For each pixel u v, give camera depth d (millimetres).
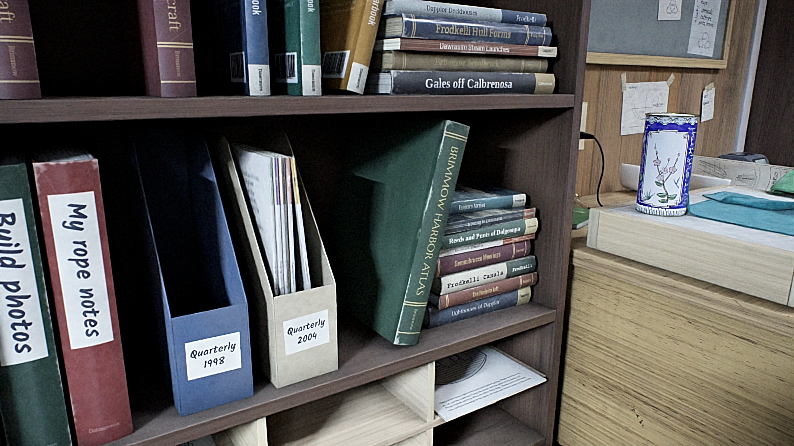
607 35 1312
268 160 639
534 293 972
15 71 477
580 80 843
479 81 764
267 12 689
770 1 1692
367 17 673
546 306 949
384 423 834
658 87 1486
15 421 526
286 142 766
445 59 735
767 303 719
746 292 739
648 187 888
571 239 1004
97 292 546
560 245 908
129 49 654
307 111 610
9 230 490
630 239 874
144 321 791
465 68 758
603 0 1279
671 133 850
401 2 676
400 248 800
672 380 838
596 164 1412
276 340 674
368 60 686
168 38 543
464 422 1040
